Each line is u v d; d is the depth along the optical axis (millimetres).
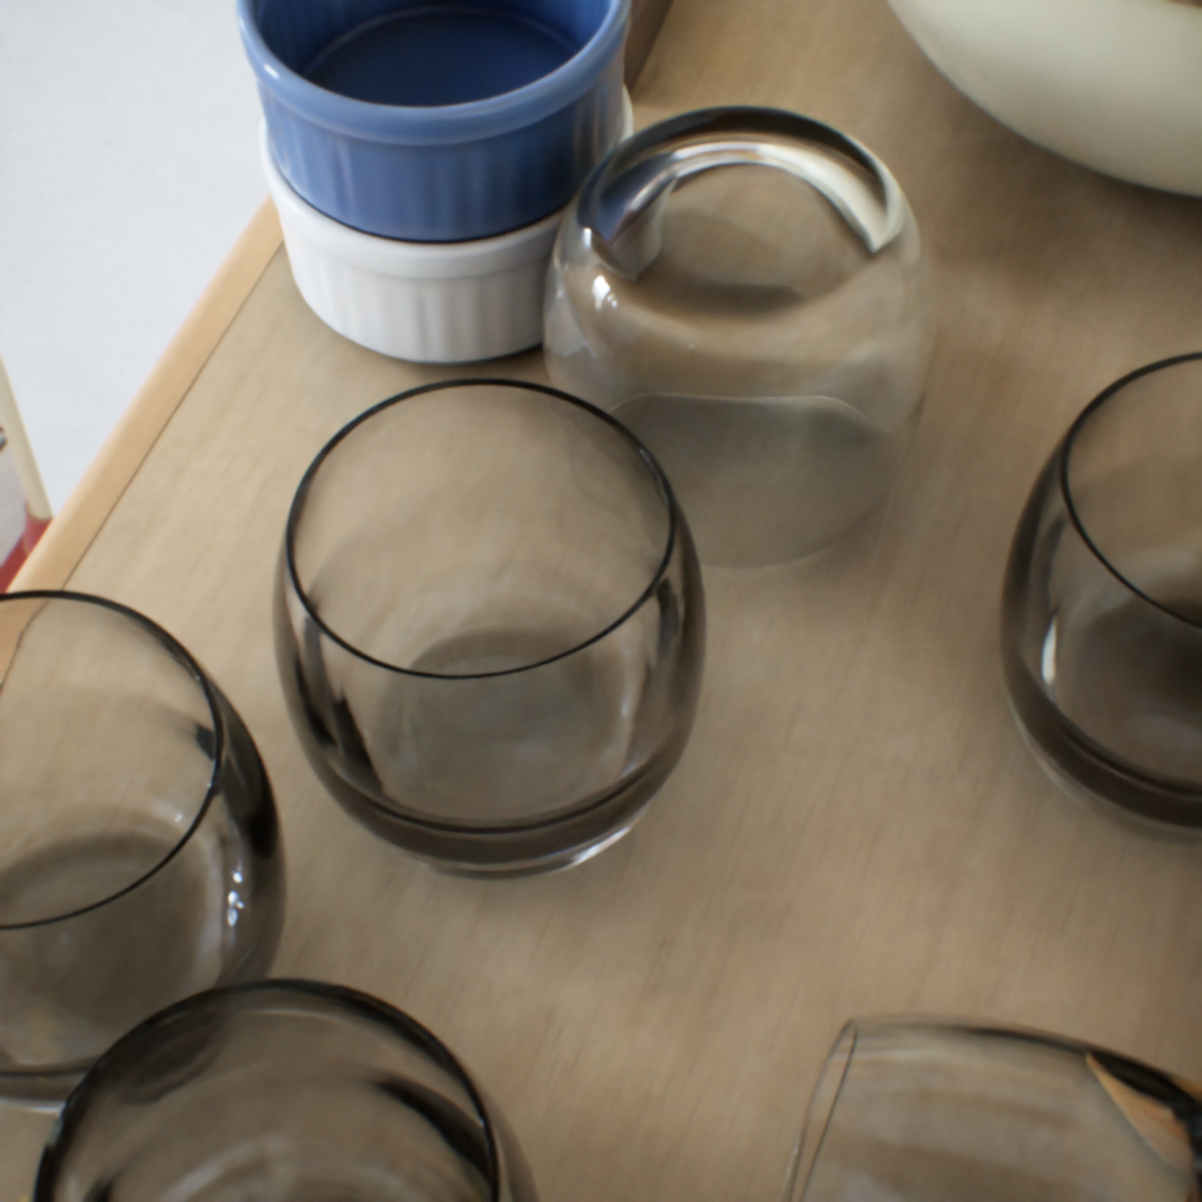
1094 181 651
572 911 522
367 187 565
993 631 563
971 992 508
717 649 562
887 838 531
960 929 517
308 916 523
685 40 688
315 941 519
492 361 617
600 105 571
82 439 1360
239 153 1119
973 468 592
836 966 513
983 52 576
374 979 513
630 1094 496
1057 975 510
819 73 678
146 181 1159
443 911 523
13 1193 486
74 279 1243
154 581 577
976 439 598
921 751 544
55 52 1111
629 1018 507
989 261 634
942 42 592
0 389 1422
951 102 670
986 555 576
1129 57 543
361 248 579
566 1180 485
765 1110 494
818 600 570
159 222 1180
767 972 512
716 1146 489
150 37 1080
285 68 551
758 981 511
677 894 524
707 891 524
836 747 545
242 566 579
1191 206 644
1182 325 619
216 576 578
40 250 1234
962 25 570
